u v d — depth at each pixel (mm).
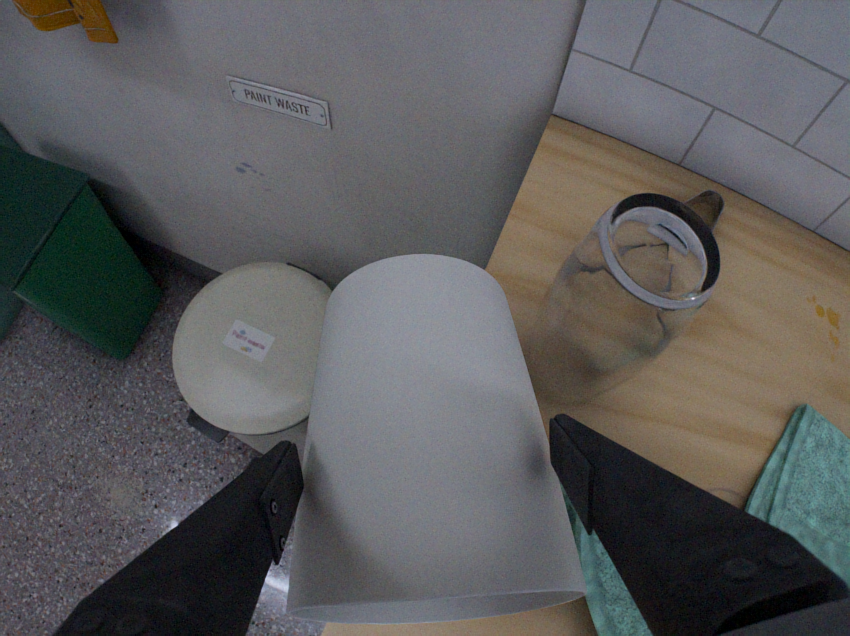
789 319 367
